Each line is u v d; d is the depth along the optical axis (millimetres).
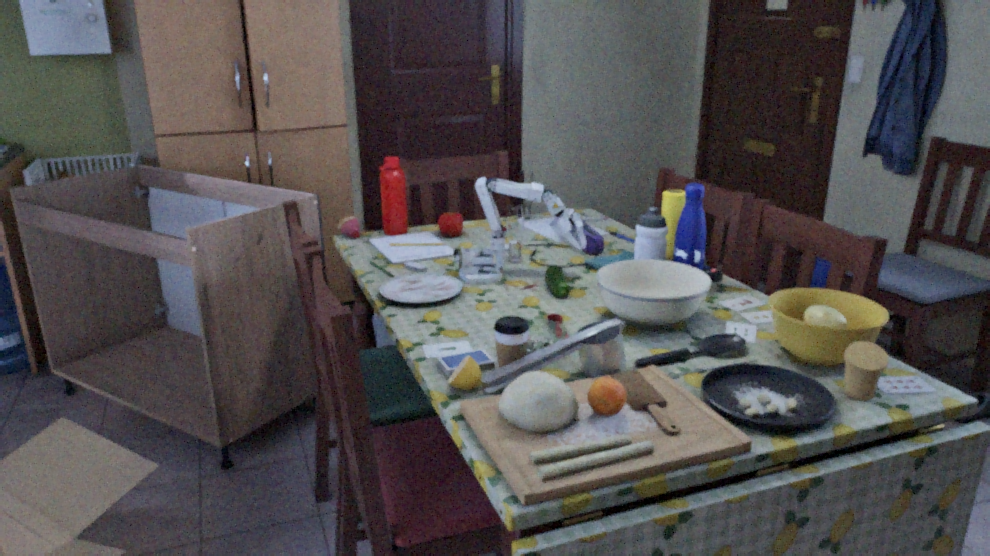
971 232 2894
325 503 2269
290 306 2518
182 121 3112
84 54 3273
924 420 1265
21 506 1763
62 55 3245
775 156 3855
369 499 1369
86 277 2921
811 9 3509
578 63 4104
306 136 3308
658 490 1095
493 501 1071
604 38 4112
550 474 1054
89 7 3092
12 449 2559
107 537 2127
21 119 3266
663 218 1754
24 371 3117
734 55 4071
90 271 2930
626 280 1720
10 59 3183
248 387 2427
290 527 2165
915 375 1390
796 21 3606
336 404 1694
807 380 1345
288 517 2207
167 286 3187
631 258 1983
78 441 1905
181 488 2345
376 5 3656
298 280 2029
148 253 2281
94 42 3137
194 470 2436
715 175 4337
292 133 3282
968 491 1316
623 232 2295
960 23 2830
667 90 4353
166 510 2241
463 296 1787
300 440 2604
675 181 2314
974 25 2780
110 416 2765
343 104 3318
